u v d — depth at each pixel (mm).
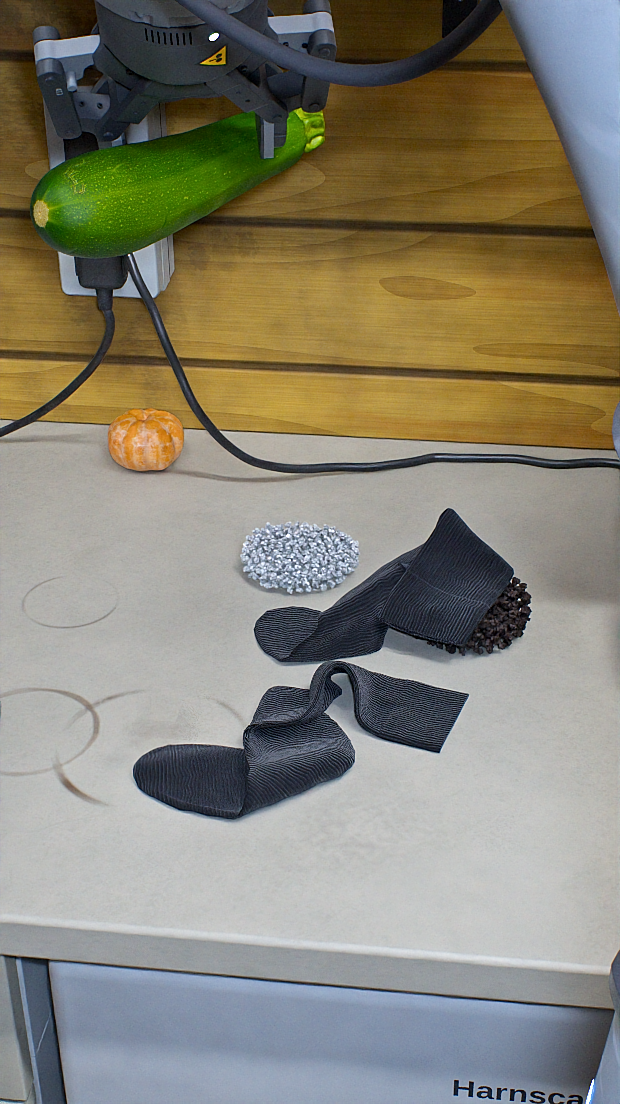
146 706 1002
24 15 1159
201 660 1043
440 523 1077
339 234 1214
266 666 1037
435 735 967
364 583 1068
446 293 1228
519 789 930
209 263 1241
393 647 1053
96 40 726
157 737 975
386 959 826
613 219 209
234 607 1096
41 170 1219
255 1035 902
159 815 915
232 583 1121
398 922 840
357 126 1169
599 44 187
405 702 996
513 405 1270
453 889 861
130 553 1157
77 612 1093
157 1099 942
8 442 1306
